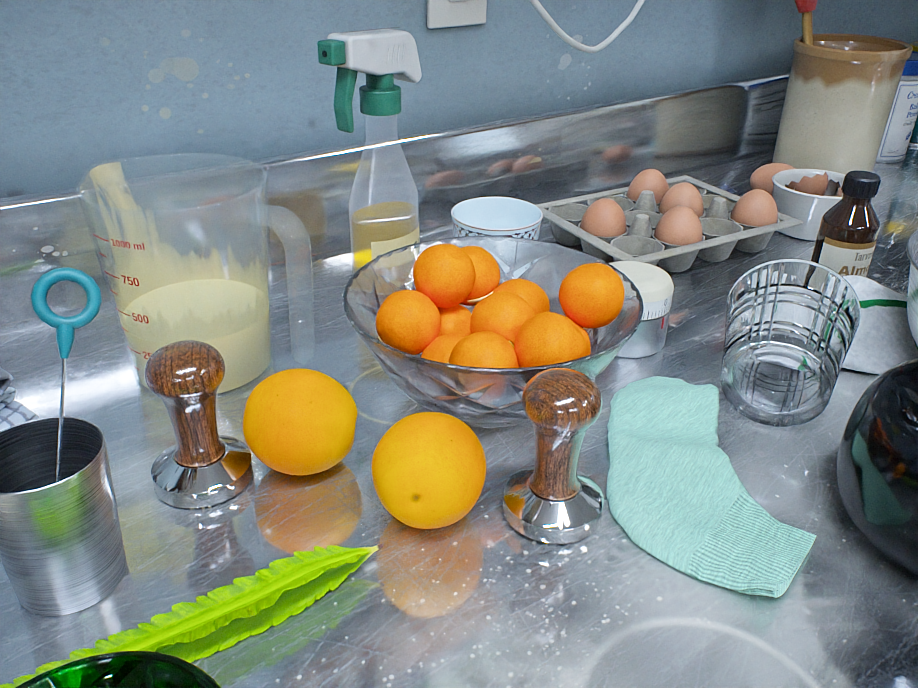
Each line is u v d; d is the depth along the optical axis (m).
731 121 1.060
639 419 0.548
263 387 0.481
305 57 0.753
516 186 0.901
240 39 0.714
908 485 0.408
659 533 0.455
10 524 0.374
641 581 0.434
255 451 0.482
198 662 0.386
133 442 0.533
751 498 0.479
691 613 0.416
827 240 0.682
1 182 0.658
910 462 0.407
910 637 0.406
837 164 0.970
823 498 0.495
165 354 0.450
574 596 0.424
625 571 0.440
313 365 0.619
